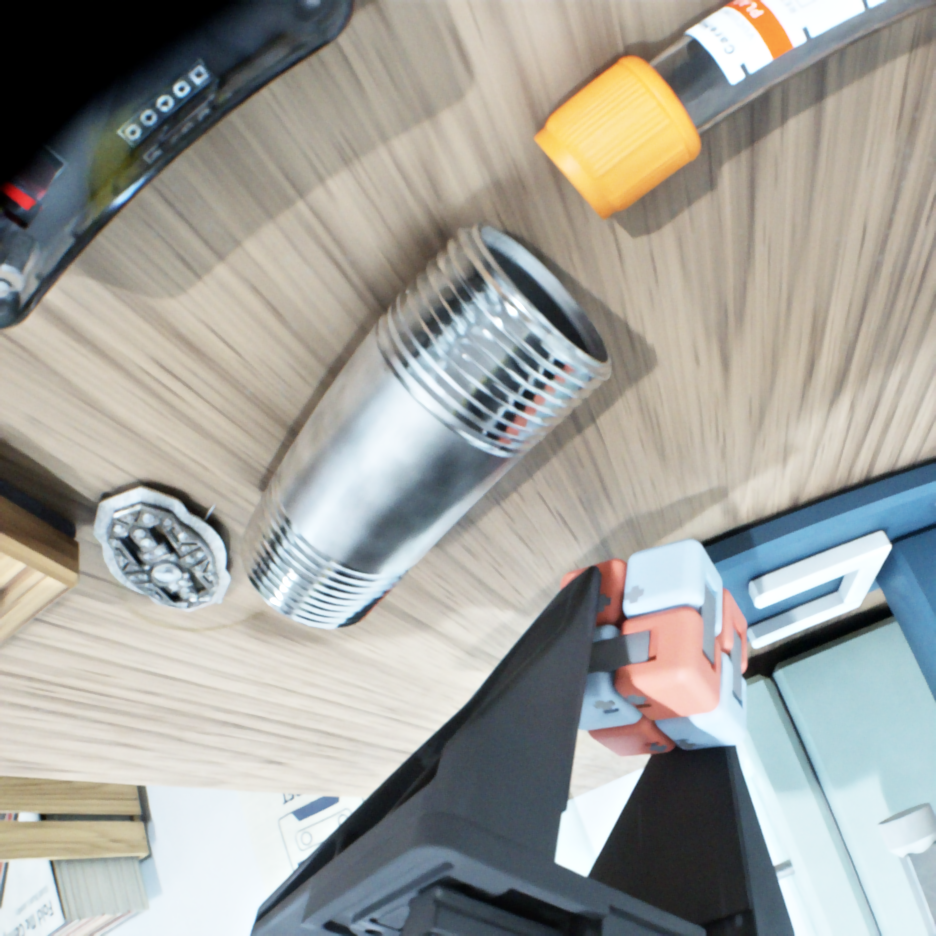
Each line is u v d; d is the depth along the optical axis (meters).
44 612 0.083
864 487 0.196
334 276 0.061
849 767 0.376
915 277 0.101
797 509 0.200
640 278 0.085
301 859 0.736
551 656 0.098
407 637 0.180
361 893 0.076
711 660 0.125
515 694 0.087
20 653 0.087
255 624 0.132
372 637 0.169
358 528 0.081
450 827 0.067
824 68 0.050
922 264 0.097
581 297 0.085
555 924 0.091
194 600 0.103
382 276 0.065
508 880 0.073
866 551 0.214
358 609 0.102
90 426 0.058
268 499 0.081
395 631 0.173
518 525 0.149
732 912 0.125
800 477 0.181
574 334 0.081
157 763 0.168
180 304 0.051
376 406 0.067
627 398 0.117
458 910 0.072
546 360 0.065
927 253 0.094
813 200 0.076
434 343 0.061
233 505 0.093
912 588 0.230
